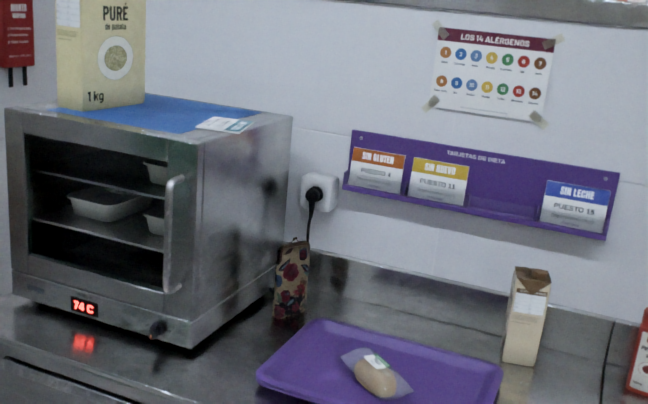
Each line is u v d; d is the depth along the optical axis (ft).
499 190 5.086
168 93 6.049
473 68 4.974
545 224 4.925
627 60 4.590
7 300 5.182
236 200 4.784
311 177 5.513
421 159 5.250
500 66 4.898
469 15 4.915
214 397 4.207
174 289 4.439
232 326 5.088
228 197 4.672
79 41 4.665
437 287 5.400
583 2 4.588
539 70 4.806
